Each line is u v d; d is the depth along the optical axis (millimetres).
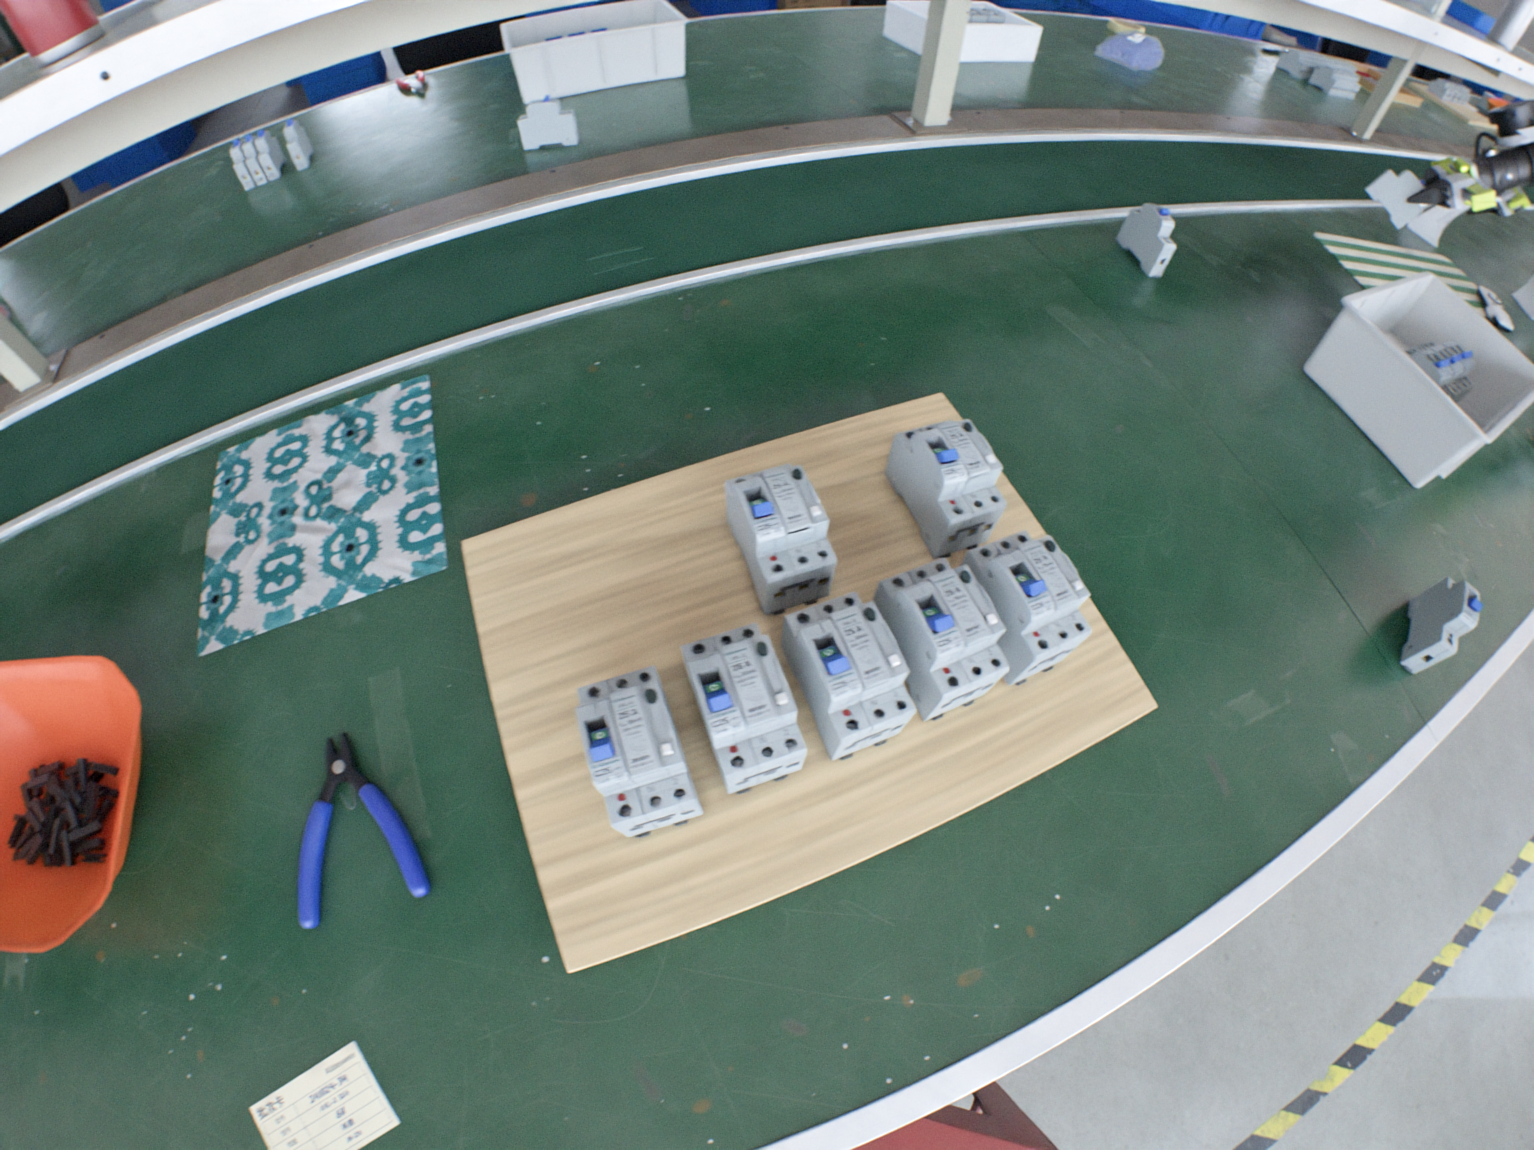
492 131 841
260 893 331
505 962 323
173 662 409
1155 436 523
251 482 496
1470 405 570
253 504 483
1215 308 631
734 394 537
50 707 348
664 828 348
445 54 1336
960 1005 312
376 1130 267
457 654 418
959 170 761
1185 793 368
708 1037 306
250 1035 287
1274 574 452
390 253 660
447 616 432
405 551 458
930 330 583
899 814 352
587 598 420
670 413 526
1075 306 614
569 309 590
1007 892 343
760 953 329
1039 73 1015
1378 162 1004
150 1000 288
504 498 483
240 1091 269
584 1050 300
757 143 764
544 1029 305
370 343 584
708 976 323
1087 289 631
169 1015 285
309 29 450
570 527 448
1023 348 575
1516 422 574
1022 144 821
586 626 410
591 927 320
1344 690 399
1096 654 400
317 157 849
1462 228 883
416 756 382
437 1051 295
